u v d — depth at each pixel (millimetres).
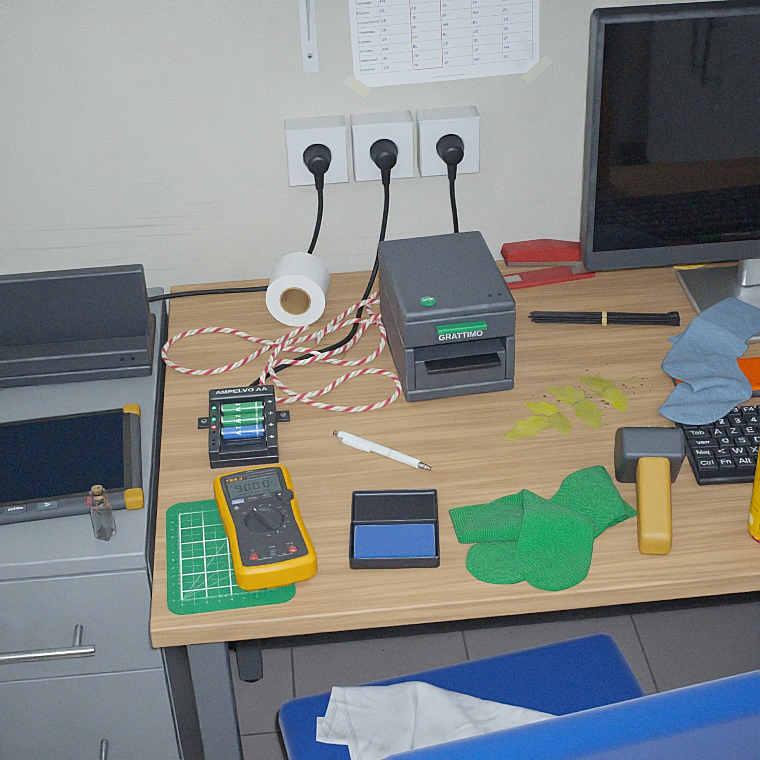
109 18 1747
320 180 1831
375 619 1387
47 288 1731
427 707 1630
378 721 1618
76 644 1487
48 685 1561
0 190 1863
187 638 1377
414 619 1392
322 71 1814
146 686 1576
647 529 1420
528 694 1650
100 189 1877
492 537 1446
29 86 1786
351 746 1581
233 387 1724
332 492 1541
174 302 1906
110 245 1925
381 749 1575
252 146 1863
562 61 1838
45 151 1838
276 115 1842
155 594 1411
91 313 1757
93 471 1561
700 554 1431
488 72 1833
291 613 1380
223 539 1476
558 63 1839
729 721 1113
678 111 1644
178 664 1716
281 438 1630
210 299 1909
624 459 1459
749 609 2408
